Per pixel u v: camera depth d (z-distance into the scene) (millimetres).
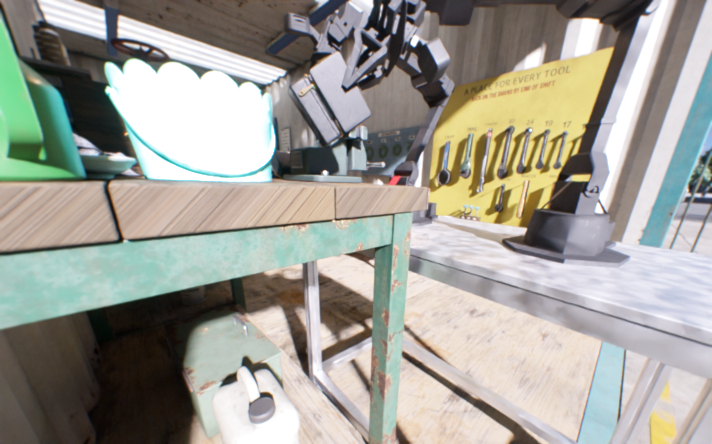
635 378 1254
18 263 173
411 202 444
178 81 284
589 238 453
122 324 1153
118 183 205
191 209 226
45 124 188
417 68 697
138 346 1012
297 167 551
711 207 1884
